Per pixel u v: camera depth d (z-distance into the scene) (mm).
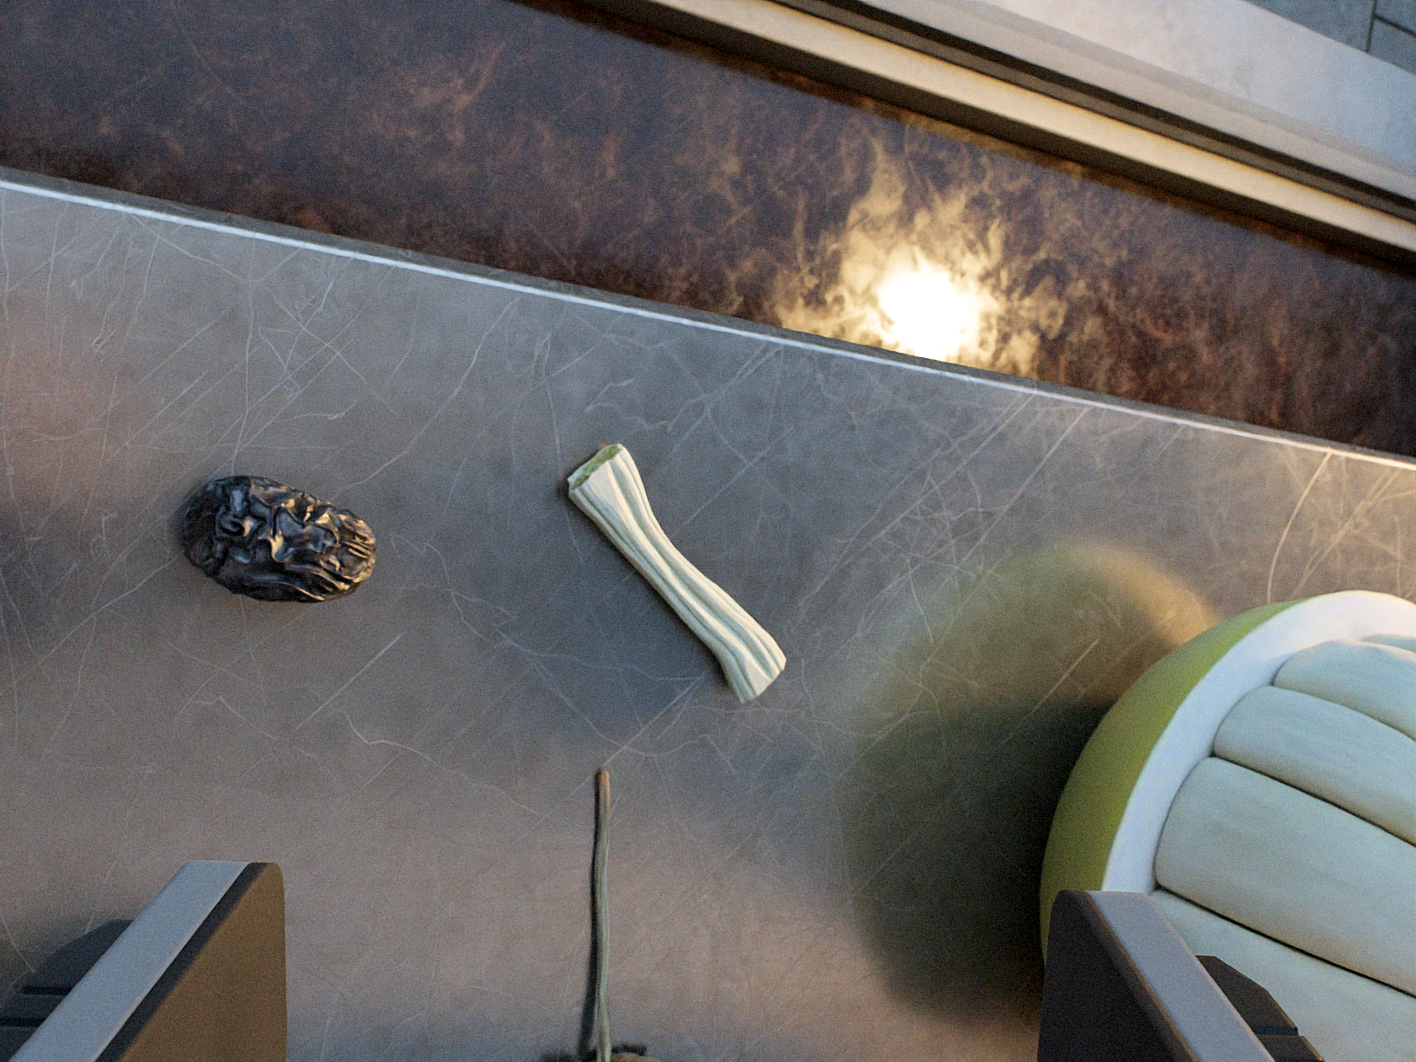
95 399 216
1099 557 324
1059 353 988
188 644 227
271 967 107
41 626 216
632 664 267
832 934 298
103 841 224
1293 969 244
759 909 288
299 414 232
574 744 263
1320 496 360
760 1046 292
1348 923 240
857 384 286
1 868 217
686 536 270
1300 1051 92
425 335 241
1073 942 105
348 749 242
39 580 215
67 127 667
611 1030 274
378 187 742
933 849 309
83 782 221
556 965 266
